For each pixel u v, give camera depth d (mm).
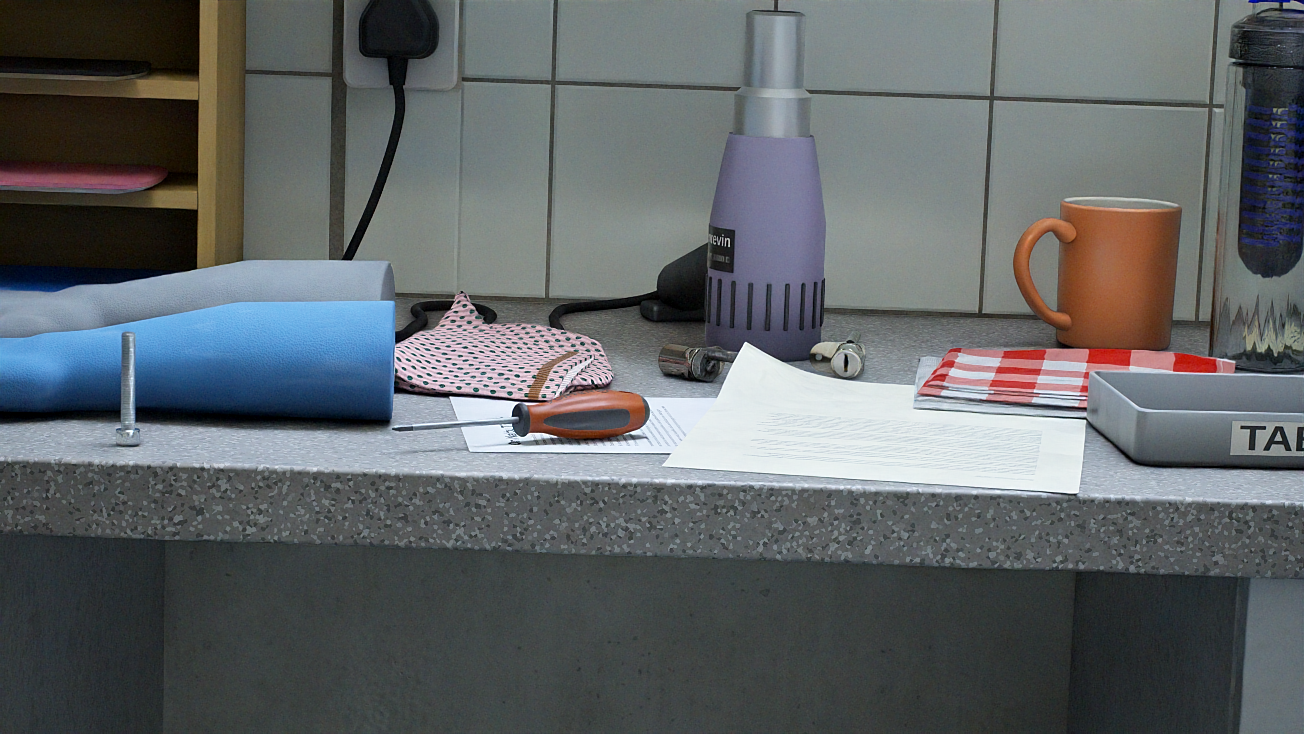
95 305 1736
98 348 1552
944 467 1504
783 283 1821
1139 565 1455
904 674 2104
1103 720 1942
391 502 1451
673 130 2039
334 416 1568
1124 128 2038
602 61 2031
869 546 1454
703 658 2102
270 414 1567
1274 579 1497
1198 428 1527
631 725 2111
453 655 2103
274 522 1453
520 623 2099
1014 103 2036
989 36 2028
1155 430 1526
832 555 1455
